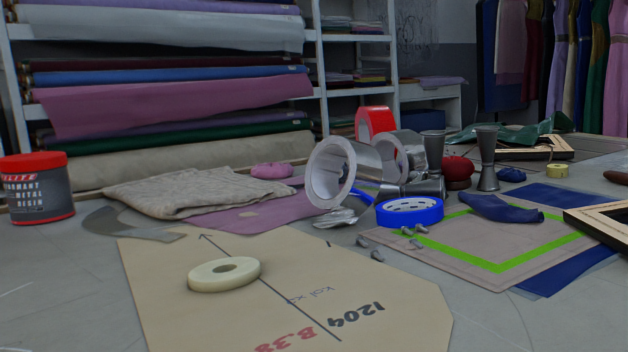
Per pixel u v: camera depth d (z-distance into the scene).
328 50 4.242
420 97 4.473
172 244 0.685
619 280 0.571
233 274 0.562
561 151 1.160
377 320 0.489
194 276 0.558
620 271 0.594
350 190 0.722
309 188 0.764
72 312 0.512
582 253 0.645
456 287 0.558
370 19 4.478
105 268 0.615
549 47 4.410
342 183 0.987
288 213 0.816
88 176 2.780
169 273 0.596
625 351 0.438
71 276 0.594
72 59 2.908
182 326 0.481
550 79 4.295
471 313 0.503
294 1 3.645
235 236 0.712
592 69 4.053
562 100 4.375
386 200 0.842
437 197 0.840
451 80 4.660
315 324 0.482
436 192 0.837
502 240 0.689
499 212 0.758
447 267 0.605
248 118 3.510
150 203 0.816
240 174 1.039
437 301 0.524
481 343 0.451
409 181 0.903
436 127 4.695
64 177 0.793
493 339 0.458
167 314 0.503
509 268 0.601
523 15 4.867
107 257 0.648
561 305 0.517
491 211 0.763
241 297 0.536
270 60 3.531
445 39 5.093
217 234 0.721
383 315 0.498
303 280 0.575
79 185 2.751
